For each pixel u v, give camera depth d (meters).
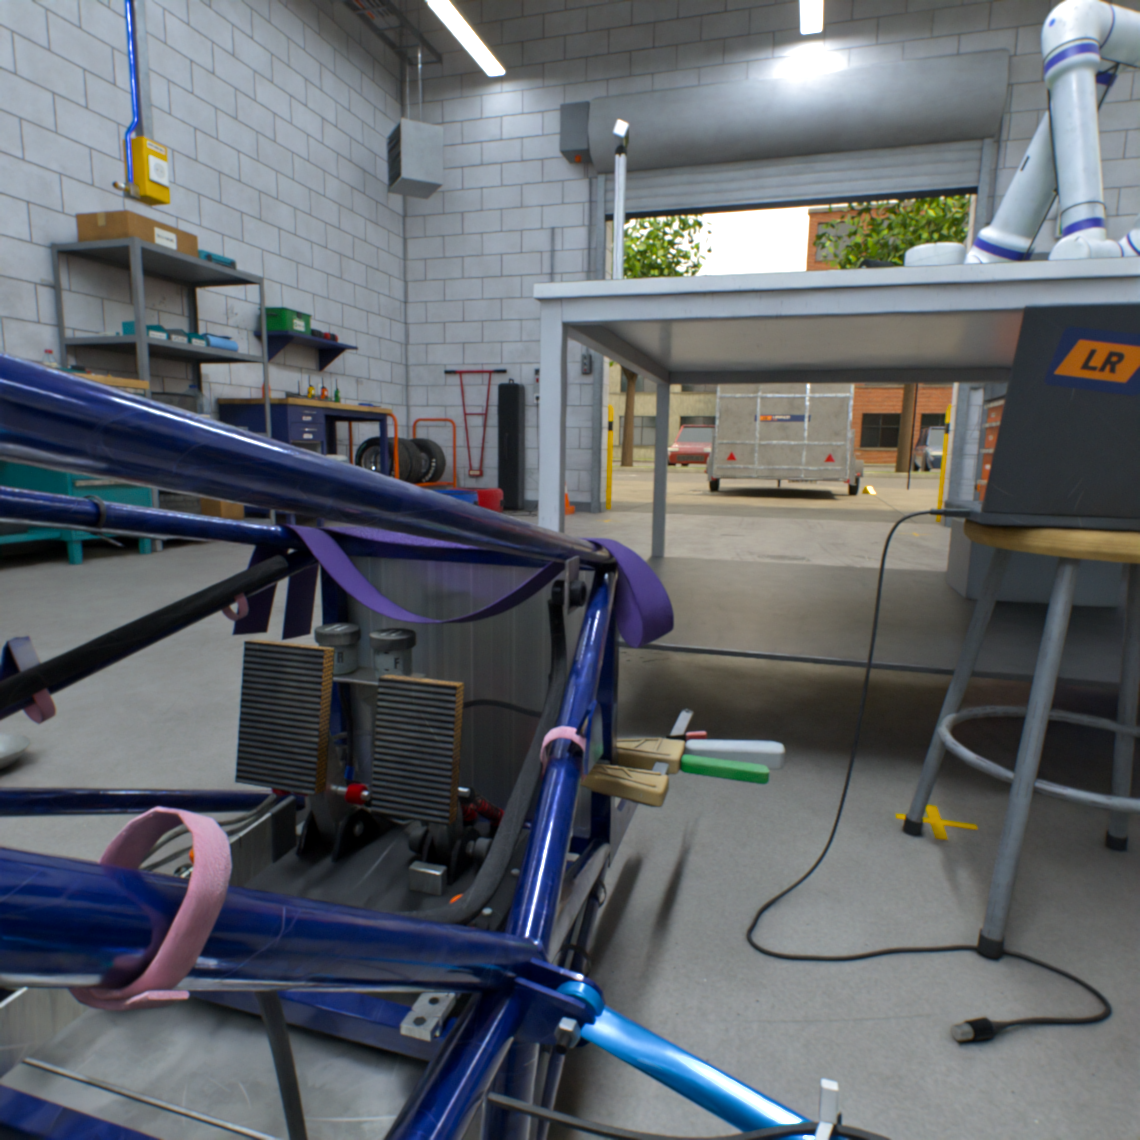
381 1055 0.609
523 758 0.948
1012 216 2.116
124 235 4.003
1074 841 1.179
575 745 0.526
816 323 1.538
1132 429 0.795
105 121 4.340
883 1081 0.721
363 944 0.242
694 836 1.176
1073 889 1.048
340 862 0.781
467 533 0.436
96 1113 0.552
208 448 0.232
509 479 7.283
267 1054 0.608
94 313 4.349
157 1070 0.591
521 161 7.050
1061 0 5.692
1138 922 0.976
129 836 0.191
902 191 6.113
